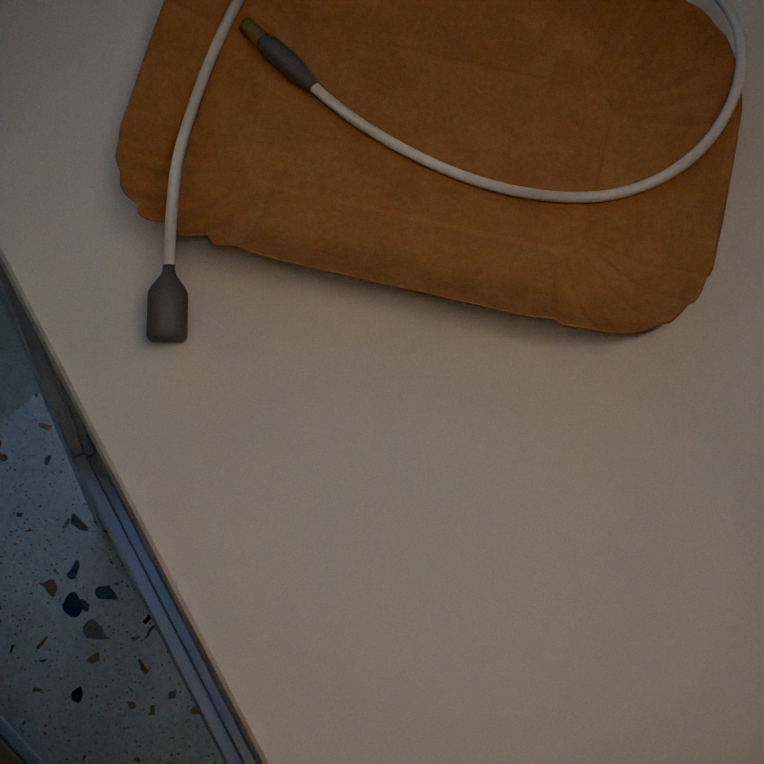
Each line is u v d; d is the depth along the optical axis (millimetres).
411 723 557
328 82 651
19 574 1503
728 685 566
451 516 586
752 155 647
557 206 633
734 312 621
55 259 618
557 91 653
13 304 1056
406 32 662
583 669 567
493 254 625
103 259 619
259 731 554
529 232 629
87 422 596
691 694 565
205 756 1447
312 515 584
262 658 564
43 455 1547
